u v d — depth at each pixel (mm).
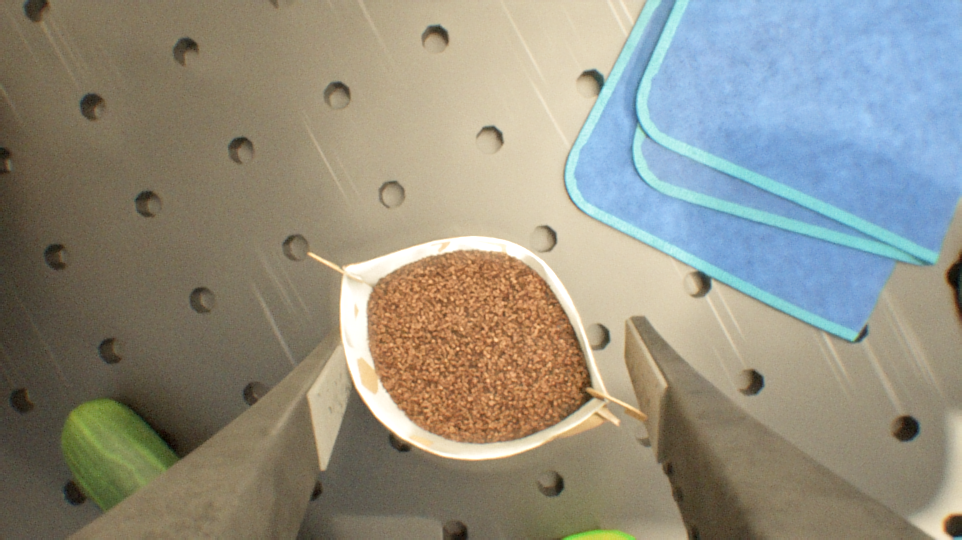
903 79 267
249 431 104
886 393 286
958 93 267
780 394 288
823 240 278
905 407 286
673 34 270
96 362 302
